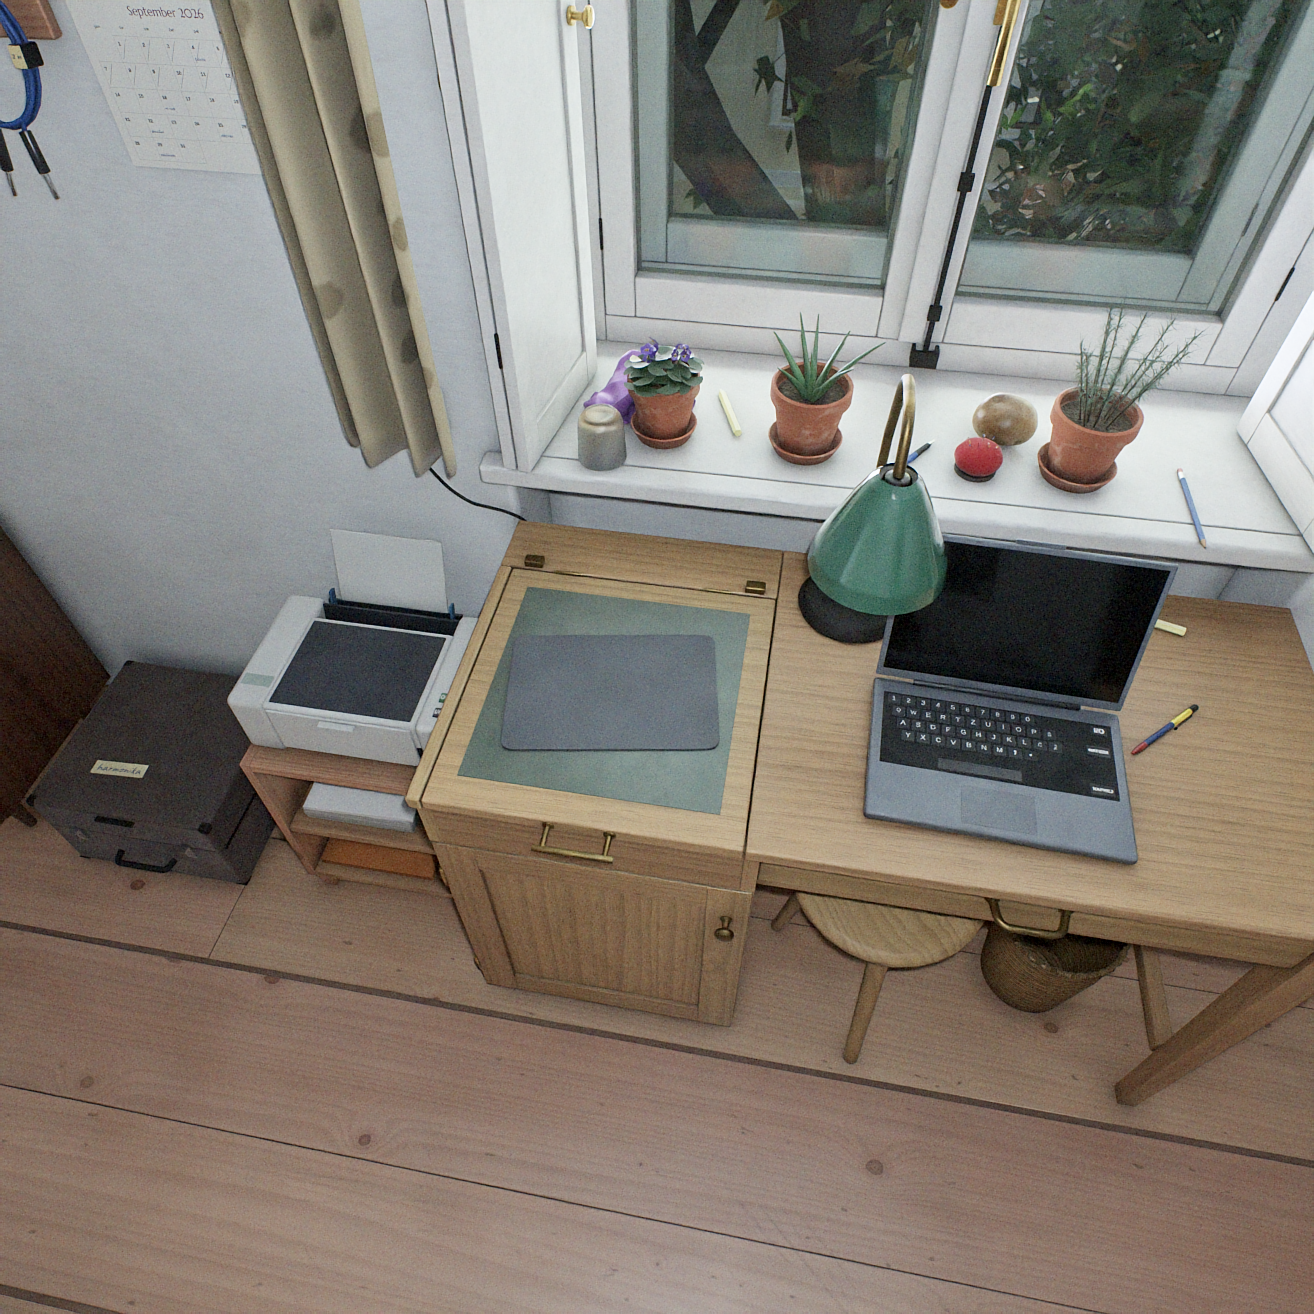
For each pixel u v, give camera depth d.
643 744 1.219
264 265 1.250
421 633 1.565
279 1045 1.703
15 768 1.874
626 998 1.610
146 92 1.097
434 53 1.012
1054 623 1.176
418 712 1.457
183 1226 1.517
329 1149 1.589
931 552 1.016
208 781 1.814
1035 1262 1.472
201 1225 1.517
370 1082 1.659
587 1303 1.443
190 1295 1.455
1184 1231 1.497
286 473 1.542
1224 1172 1.551
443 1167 1.569
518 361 1.242
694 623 1.363
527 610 1.384
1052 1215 1.513
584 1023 1.723
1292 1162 1.562
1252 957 1.150
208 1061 1.686
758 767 1.198
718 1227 1.507
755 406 1.489
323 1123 1.616
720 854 1.137
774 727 1.239
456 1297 1.450
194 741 1.877
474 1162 1.573
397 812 1.685
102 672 2.085
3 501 1.730
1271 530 1.284
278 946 1.827
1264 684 1.278
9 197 1.241
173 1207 1.535
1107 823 1.119
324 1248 1.494
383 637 1.558
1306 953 1.120
